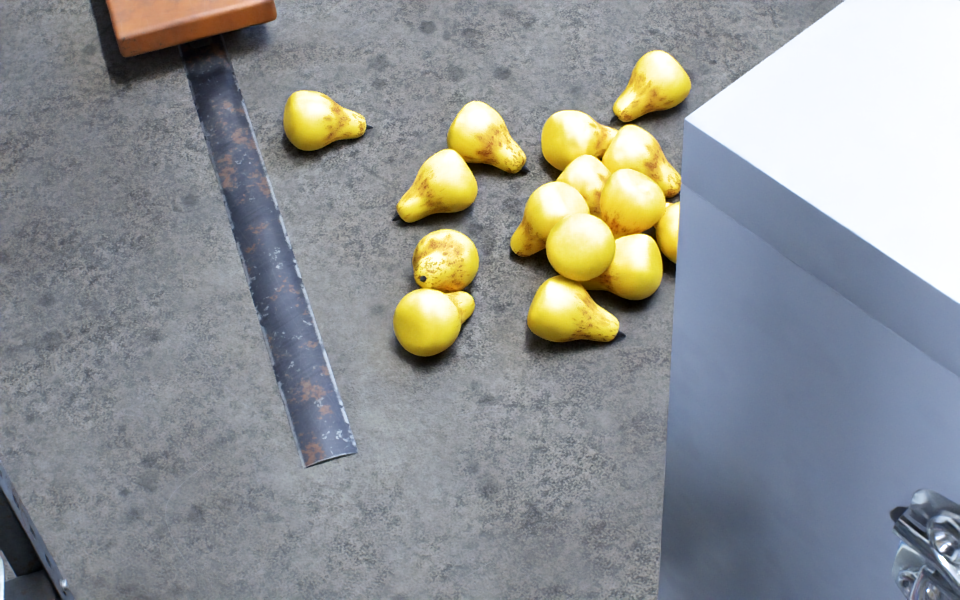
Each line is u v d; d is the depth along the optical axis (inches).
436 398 67.13
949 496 16.91
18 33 83.29
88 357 69.64
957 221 15.56
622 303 69.68
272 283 71.36
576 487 63.99
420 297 66.98
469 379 67.64
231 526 63.85
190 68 80.67
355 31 81.77
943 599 18.19
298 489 64.74
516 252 70.96
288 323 69.88
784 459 19.17
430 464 65.10
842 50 17.15
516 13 81.87
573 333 67.11
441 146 76.29
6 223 74.91
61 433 67.20
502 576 61.70
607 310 69.49
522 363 67.99
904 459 17.16
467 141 73.47
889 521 18.14
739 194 16.68
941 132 16.31
